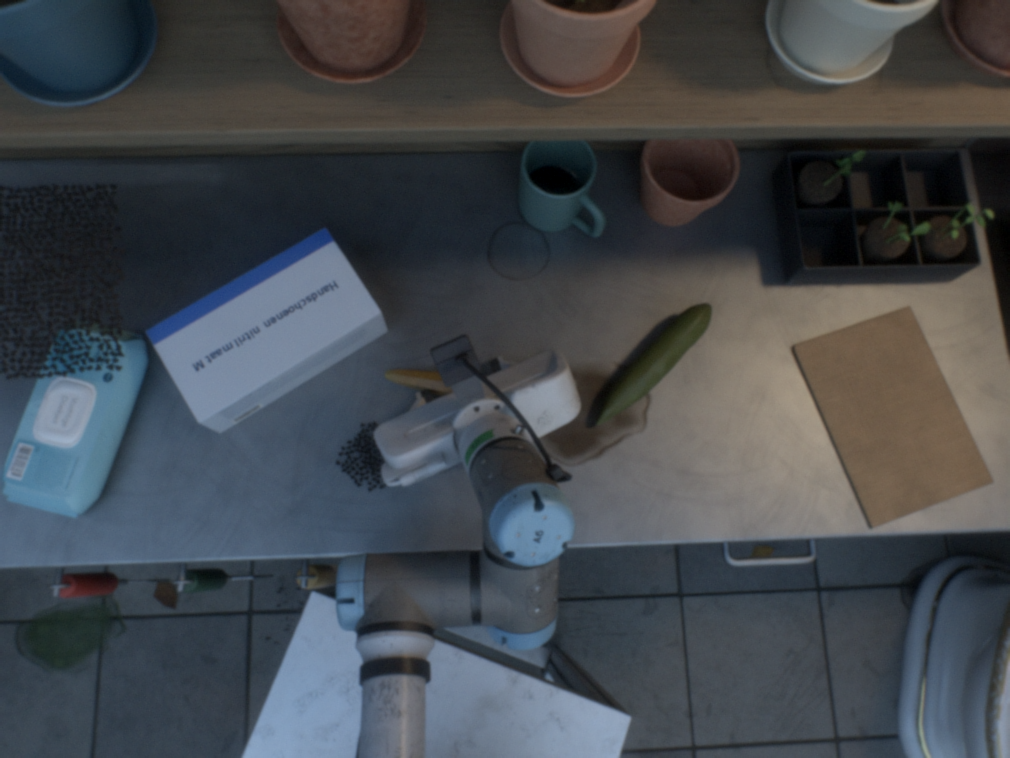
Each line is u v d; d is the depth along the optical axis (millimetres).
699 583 1621
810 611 1616
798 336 846
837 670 1592
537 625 624
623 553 1629
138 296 824
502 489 576
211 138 575
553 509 558
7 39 485
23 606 1553
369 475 791
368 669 581
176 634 1553
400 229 855
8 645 1535
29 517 767
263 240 845
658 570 1624
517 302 841
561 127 580
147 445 788
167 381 805
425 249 851
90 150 847
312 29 521
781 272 862
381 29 531
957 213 850
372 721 561
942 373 839
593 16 484
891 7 502
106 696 1520
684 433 815
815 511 802
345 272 771
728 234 870
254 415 800
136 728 1510
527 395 694
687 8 609
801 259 814
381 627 590
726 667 1583
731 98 592
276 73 580
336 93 578
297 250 775
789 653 1595
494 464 605
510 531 556
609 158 886
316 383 811
